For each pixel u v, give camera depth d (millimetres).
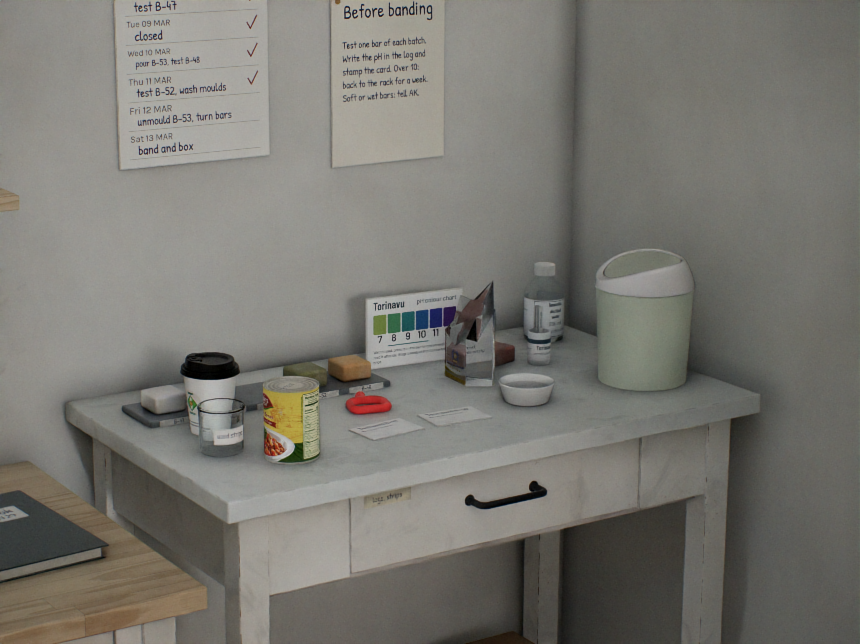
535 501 2814
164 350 2998
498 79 3229
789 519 3008
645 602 3342
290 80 3017
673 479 2951
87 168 2865
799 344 2938
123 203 2908
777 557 3043
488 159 3252
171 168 2939
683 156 3104
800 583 3007
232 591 2582
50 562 2478
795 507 2993
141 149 2901
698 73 3047
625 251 3260
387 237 3176
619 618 3411
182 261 2982
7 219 2814
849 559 2909
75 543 2522
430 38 3135
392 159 3145
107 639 2409
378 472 2609
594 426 2805
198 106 2937
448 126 3195
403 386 2996
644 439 2902
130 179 2906
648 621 3342
